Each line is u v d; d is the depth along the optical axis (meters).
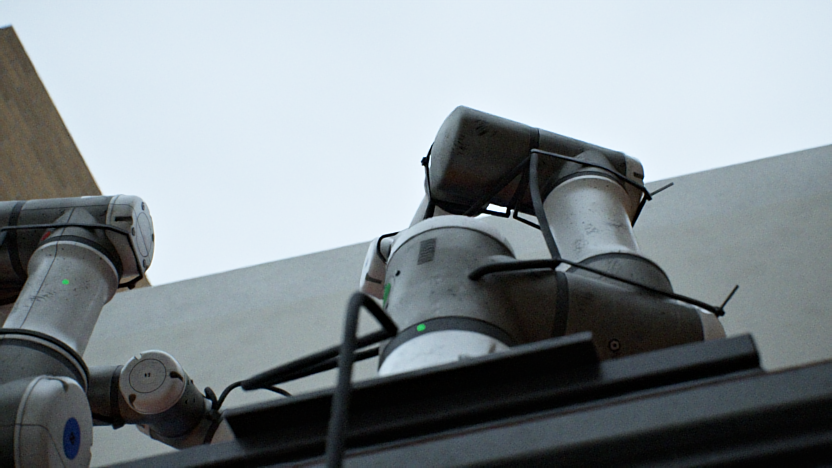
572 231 0.765
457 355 0.533
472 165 0.827
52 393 0.696
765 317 2.026
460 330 0.568
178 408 1.031
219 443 0.494
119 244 0.876
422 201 0.924
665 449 0.410
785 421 0.404
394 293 0.625
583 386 0.456
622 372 0.456
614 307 0.636
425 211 0.917
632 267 0.686
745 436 0.404
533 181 0.751
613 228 0.756
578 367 0.468
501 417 0.464
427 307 0.589
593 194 0.798
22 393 0.694
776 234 2.231
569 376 0.463
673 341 0.636
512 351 0.466
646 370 0.453
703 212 2.364
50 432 0.685
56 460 0.691
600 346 0.623
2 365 0.719
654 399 0.421
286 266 2.629
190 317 2.548
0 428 0.678
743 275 2.147
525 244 2.440
